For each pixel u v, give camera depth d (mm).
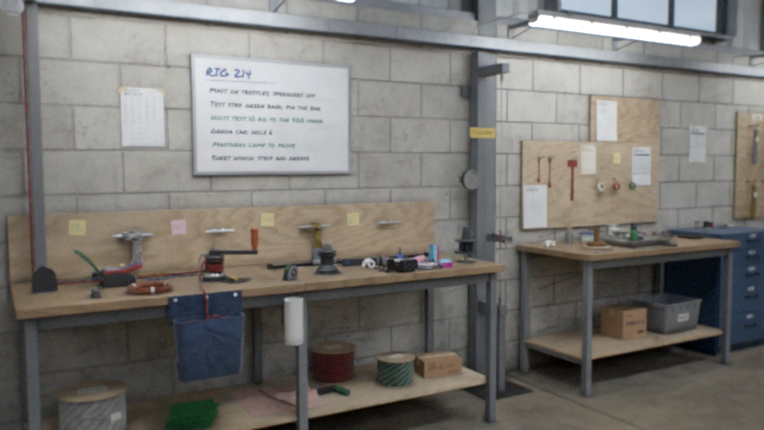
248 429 3243
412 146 4395
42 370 3413
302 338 3189
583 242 4935
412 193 4416
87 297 2922
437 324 4573
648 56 5307
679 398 4330
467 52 4566
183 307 2982
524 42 4696
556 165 4982
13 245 3283
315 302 4124
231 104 3784
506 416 4029
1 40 3242
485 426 3875
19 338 3282
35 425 2762
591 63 5120
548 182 4954
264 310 3968
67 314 2762
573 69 5036
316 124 4040
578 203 5112
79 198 3449
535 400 4302
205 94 3710
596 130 5159
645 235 5015
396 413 4083
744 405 4200
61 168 3401
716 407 4167
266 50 3881
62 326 2799
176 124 3661
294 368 4083
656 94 5490
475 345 4612
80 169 3444
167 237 3636
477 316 4595
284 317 3184
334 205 4105
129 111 3536
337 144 4115
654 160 5494
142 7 3469
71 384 3483
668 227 5656
